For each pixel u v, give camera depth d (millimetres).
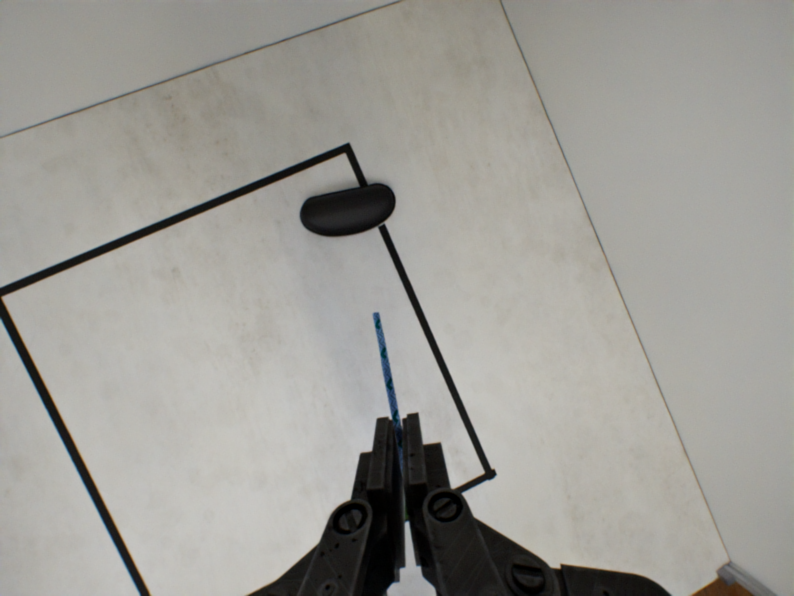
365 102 533
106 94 478
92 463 485
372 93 534
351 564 66
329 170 526
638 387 588
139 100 494
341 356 528
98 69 439
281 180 517
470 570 61
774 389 407
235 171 509
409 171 541
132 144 492
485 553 64
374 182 534
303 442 520
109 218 489
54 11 359
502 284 559
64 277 481
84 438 484
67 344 481
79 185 484
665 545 594
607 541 581
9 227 473
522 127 564
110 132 489
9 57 382
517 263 563
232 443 508
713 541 605
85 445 484
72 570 481
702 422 534
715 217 388
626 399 586
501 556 68
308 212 461
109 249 488
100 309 487
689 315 475
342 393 528
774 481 459
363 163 532
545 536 567
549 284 569
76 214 483
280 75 518
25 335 475
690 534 600
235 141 510
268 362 514
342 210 466
